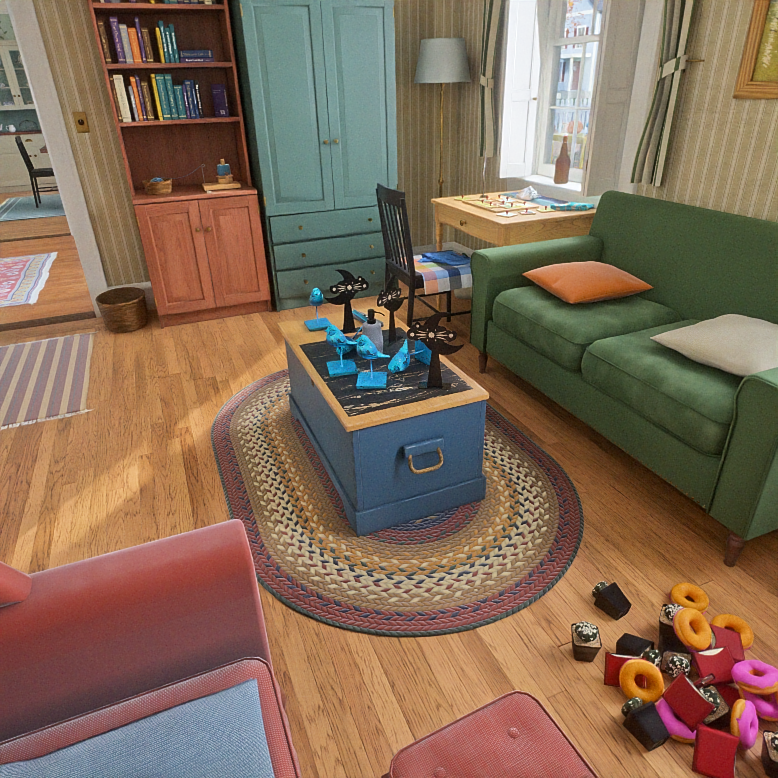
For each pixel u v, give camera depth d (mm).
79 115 3438
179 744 848
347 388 1940
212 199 3486
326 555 1865
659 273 2565
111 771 819
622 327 2275
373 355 1898
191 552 963
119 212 3739
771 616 1619
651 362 1943
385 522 1958
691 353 1888
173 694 949
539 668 1496
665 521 1977
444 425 1891
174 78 3513
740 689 1386
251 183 3693
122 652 937
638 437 1998
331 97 3469
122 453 2443
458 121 4312
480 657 1529
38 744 881
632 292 2454
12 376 3133
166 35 3218
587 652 1483
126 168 3394
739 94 2272
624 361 2005
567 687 1447
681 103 2554
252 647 1049
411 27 3935
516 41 3298
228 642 1020
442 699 1428
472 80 4032
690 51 2465
